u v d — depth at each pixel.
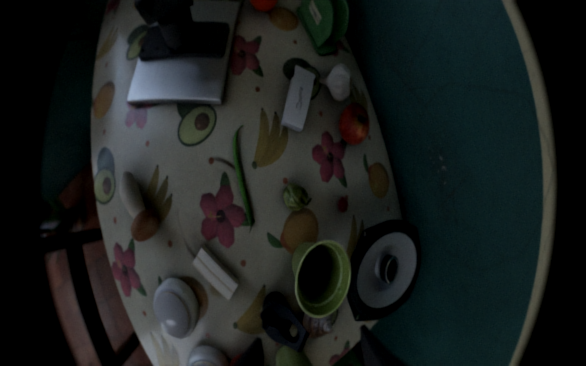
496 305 0.143
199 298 0.227
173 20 0.162
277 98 0.296
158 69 0.209
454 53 0.166
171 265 0.216
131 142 0.201
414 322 0.414
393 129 0.359
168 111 0.229
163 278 0.209
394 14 0.243
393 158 0.385
